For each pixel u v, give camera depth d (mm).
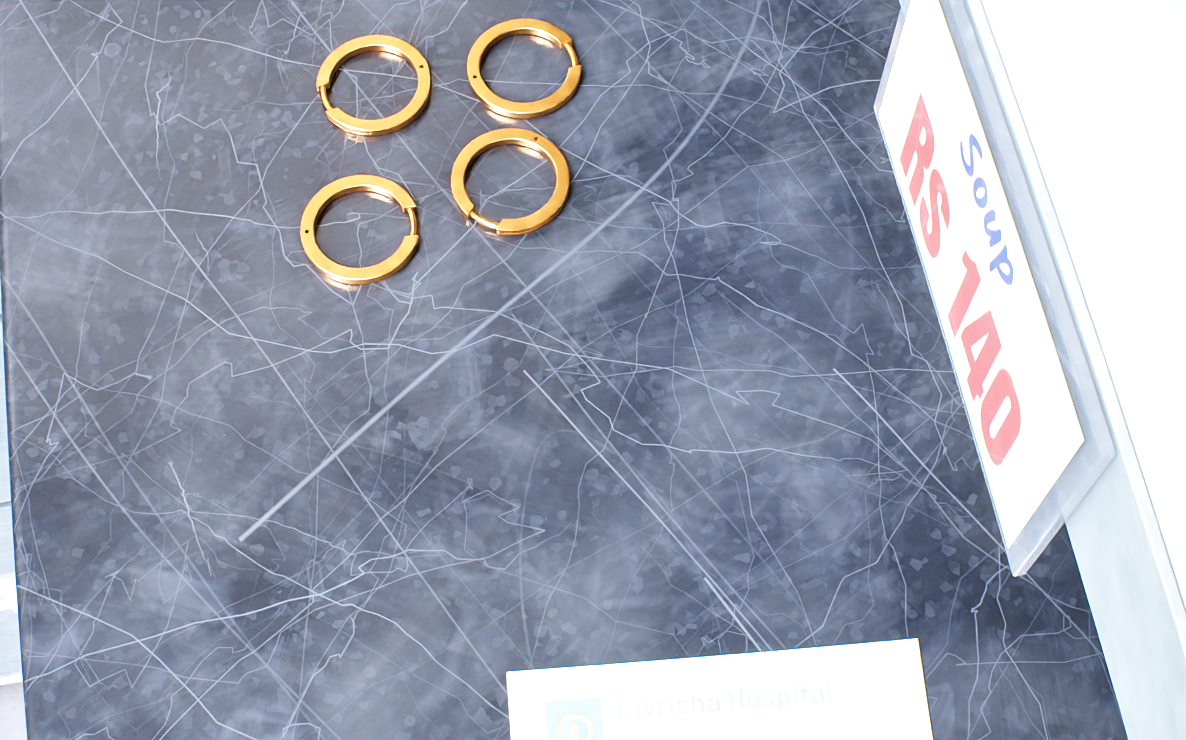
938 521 434
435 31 495
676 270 463
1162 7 196
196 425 443
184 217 468
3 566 1079
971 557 430
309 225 464
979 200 197
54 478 436
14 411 444
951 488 438
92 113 482
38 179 473
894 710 412
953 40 203
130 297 458
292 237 466
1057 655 419
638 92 487
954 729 411
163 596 423
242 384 448
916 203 223
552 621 422
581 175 475
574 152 478
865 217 471
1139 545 171
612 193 473
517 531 432
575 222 469
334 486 436
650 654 419
